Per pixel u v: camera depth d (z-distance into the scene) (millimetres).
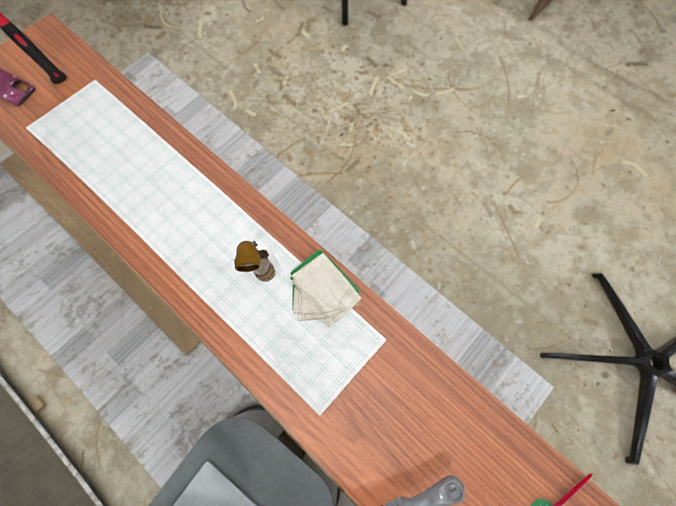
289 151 1710
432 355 833
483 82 1808
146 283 899
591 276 1510
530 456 772
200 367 1423
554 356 1379
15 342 1469
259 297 879
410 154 1695
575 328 1449
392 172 1668
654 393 1316
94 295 1515
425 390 812
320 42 1899
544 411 1362
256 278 893
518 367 1404
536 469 765
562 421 1352
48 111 1048
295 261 904
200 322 864
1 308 1510
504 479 760
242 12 1968
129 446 1346
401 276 1518
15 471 1304
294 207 1619
